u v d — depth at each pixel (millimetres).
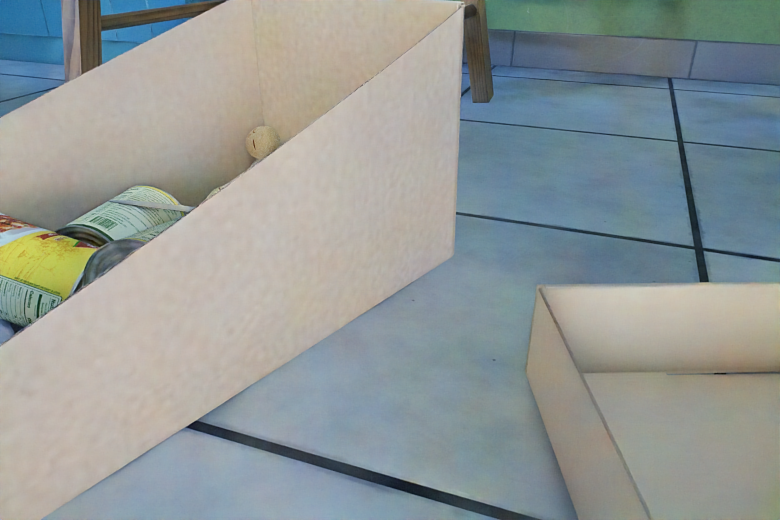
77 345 320
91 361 330
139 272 335
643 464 374
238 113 693
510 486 362
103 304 324
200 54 637
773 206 741
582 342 438
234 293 397
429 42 485
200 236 359
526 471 372
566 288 417
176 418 394
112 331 334
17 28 1454
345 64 614
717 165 872
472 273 590
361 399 429
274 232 407
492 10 1479
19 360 299
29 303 437
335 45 613
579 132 1014
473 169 851
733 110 1149
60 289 435
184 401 394
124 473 369
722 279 582
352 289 501
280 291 432
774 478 365
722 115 1116
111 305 328
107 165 592
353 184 459
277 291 429
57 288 435
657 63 1401
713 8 1325
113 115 584
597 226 687
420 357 472
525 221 698
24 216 545
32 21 1429
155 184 637
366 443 392
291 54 656
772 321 435
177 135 642
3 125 512
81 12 852
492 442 393
